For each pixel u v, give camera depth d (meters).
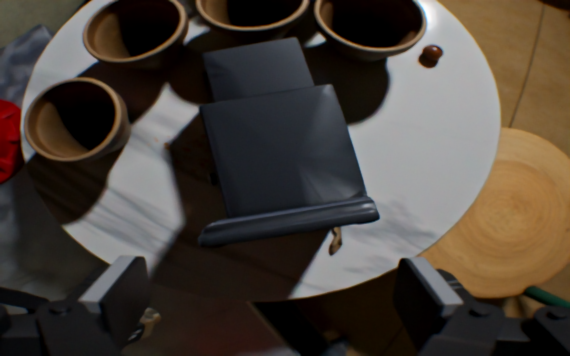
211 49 0.517
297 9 0.432
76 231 0.519
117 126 0.420
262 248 0.494
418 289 0.108
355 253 0.483
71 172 0.525
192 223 0.505
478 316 0.083
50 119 0.463
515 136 0.717
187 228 0.505
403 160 0.484
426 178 0.480
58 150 0.452
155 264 0.506
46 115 0.456
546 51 1.154
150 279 0.505
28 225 0.699
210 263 0.499
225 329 0.651
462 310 0.087
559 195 0.700
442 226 0.474
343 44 0.403
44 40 0.724
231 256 0.497
